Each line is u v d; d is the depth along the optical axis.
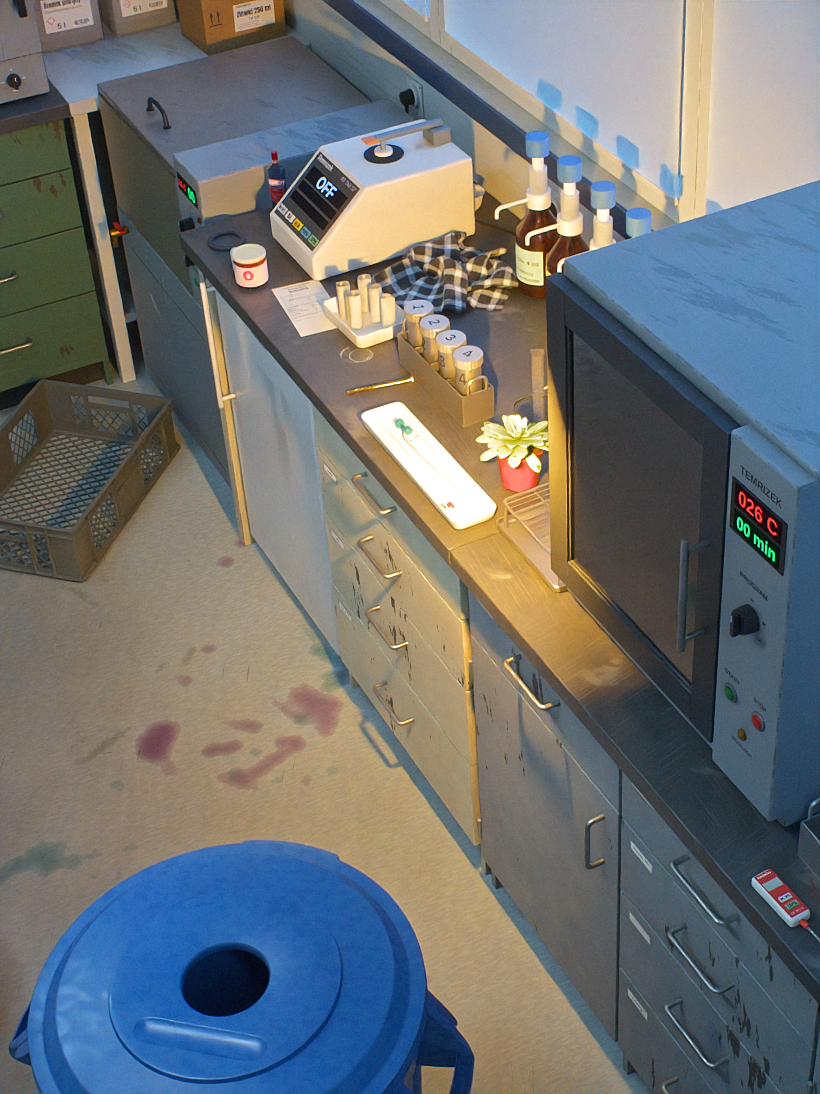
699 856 2.600
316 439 3.725
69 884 3.730
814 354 2.400
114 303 5.075
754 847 2.578
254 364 4.036
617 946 3.099
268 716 4.108
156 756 4.017
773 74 3.097
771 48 3.078
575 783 3.023
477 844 3.651
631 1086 3.302
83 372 5.209
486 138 4.115
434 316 3.500
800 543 2.242
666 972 2.928
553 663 2.900
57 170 4.771
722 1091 2.877
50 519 4.717
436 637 3.436
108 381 5.219
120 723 4.105
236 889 2.740
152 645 4.315
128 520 4.693
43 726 4.106
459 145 4.261
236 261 3.834
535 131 3.644
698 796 2.660
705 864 2.590
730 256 2.614
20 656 4.299
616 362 2.511
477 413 3.434
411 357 3.555
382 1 4.523
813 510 2.219
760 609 2.366
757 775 2.529
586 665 2.894
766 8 3.054
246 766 3.984
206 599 4.444
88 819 3.873
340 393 3.543
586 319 2.551
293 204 3.952
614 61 3.566
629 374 2.487
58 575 4.518
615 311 2.529
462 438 3.408
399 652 3.682
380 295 3.702
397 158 3.901
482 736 3.380
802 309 2.491
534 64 3.875
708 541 2.433
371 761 3.983
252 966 2.989
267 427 4.108
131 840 3.821
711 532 2.420
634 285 2.557
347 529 3.733
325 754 4.005
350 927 2.687
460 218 3.968
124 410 4.921
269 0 4.881
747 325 2.463
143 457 4.934
